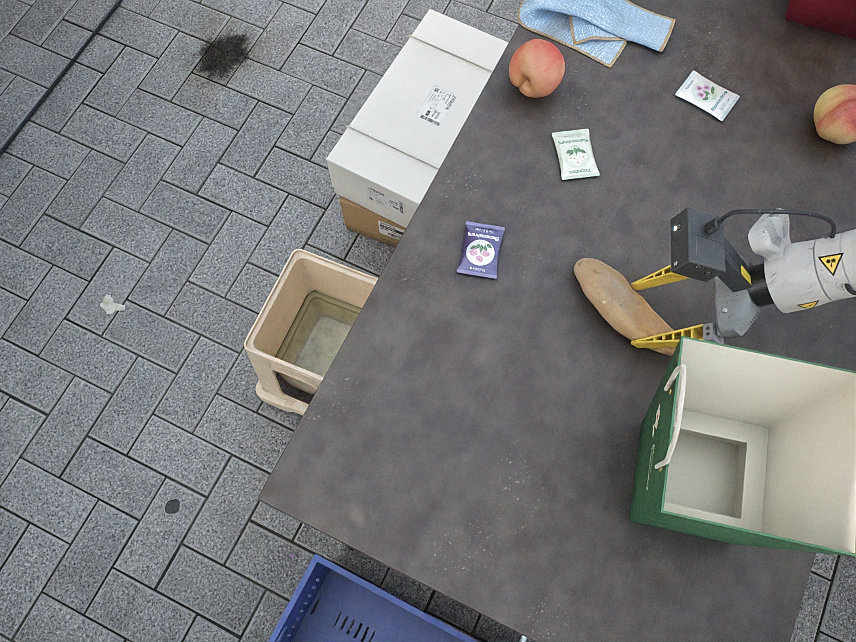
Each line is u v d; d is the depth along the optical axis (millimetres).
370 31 2210
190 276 1947
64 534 1719
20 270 1952
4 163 2063
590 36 1184
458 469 966
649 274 1058
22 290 1932
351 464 969
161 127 2099
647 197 1100
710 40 1197
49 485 1759
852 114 1063
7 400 1836
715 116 1141
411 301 1047
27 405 1832
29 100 2134
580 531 938
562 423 985
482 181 1112
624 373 1008
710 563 923
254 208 2010
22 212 2010
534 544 933
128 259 1960
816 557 1691
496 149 1130
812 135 1134
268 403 1812
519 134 1139
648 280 996
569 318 1036
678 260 810
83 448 1789
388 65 2166
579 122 1146
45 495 1751
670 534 936
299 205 2010
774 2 1222
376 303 1046
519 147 1131
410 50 1812
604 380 1005
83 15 2237
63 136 2098
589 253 1070
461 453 973
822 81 1168
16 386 1843
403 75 1787
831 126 1083
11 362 1865
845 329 1027
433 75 1786
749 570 920
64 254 1967
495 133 1140
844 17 1163
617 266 1062
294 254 1606
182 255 1962
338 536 938
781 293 844
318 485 960
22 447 1791
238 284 1932
